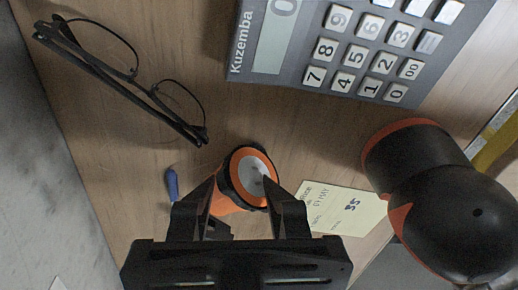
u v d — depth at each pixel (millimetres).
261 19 186
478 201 200
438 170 231
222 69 243
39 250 267
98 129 281
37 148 252
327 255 184
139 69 240
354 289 1495
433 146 251
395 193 250
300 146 307
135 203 362
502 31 231
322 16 196
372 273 1582
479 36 233
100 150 300
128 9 208
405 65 225
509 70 255
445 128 298
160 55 233
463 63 249
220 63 240
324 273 179
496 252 192
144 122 277
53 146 275
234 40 191
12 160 223
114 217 381
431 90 266
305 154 316
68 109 264
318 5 191
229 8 211
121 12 210
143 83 249
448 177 219
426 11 201
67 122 274
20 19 210
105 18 212
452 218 201
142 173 326
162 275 169
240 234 422
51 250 286
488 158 350
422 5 193
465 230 196
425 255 215
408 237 224
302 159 321
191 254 165
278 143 303
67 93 253
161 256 182
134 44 226
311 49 211
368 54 219
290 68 220
